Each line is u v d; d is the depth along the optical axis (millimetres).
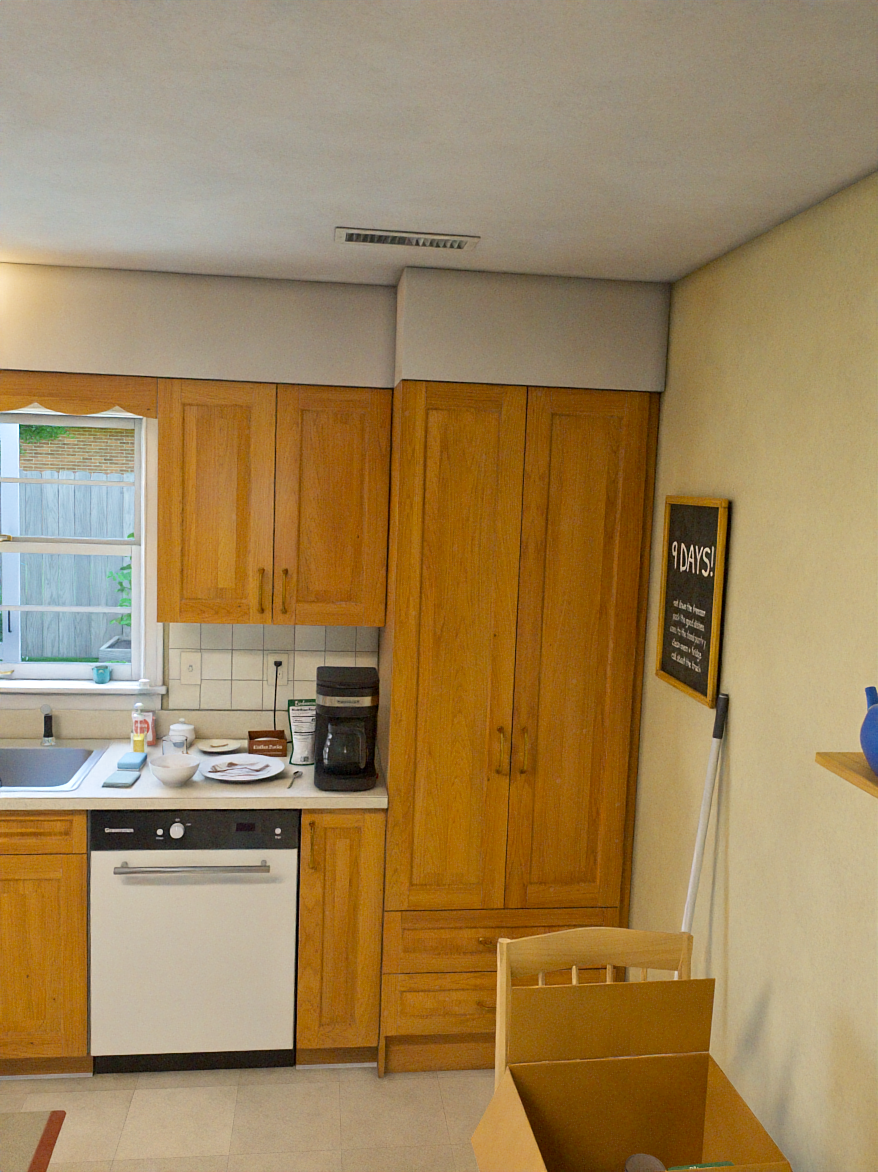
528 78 1420
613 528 2888
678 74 1388
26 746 3229
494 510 2840
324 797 2847
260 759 3116
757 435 2232
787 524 2078
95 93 1538
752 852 2206
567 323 2781
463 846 2934
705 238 2289
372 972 2963
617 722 2948
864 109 1489
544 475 2838
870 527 1765
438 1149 2694
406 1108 2865
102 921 2838
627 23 1240
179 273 2917
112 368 2923
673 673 2672
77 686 3324
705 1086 1901
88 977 2880
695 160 1748
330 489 3067
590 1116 1870
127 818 2809
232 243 2515
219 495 3029
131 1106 2828
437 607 2844
